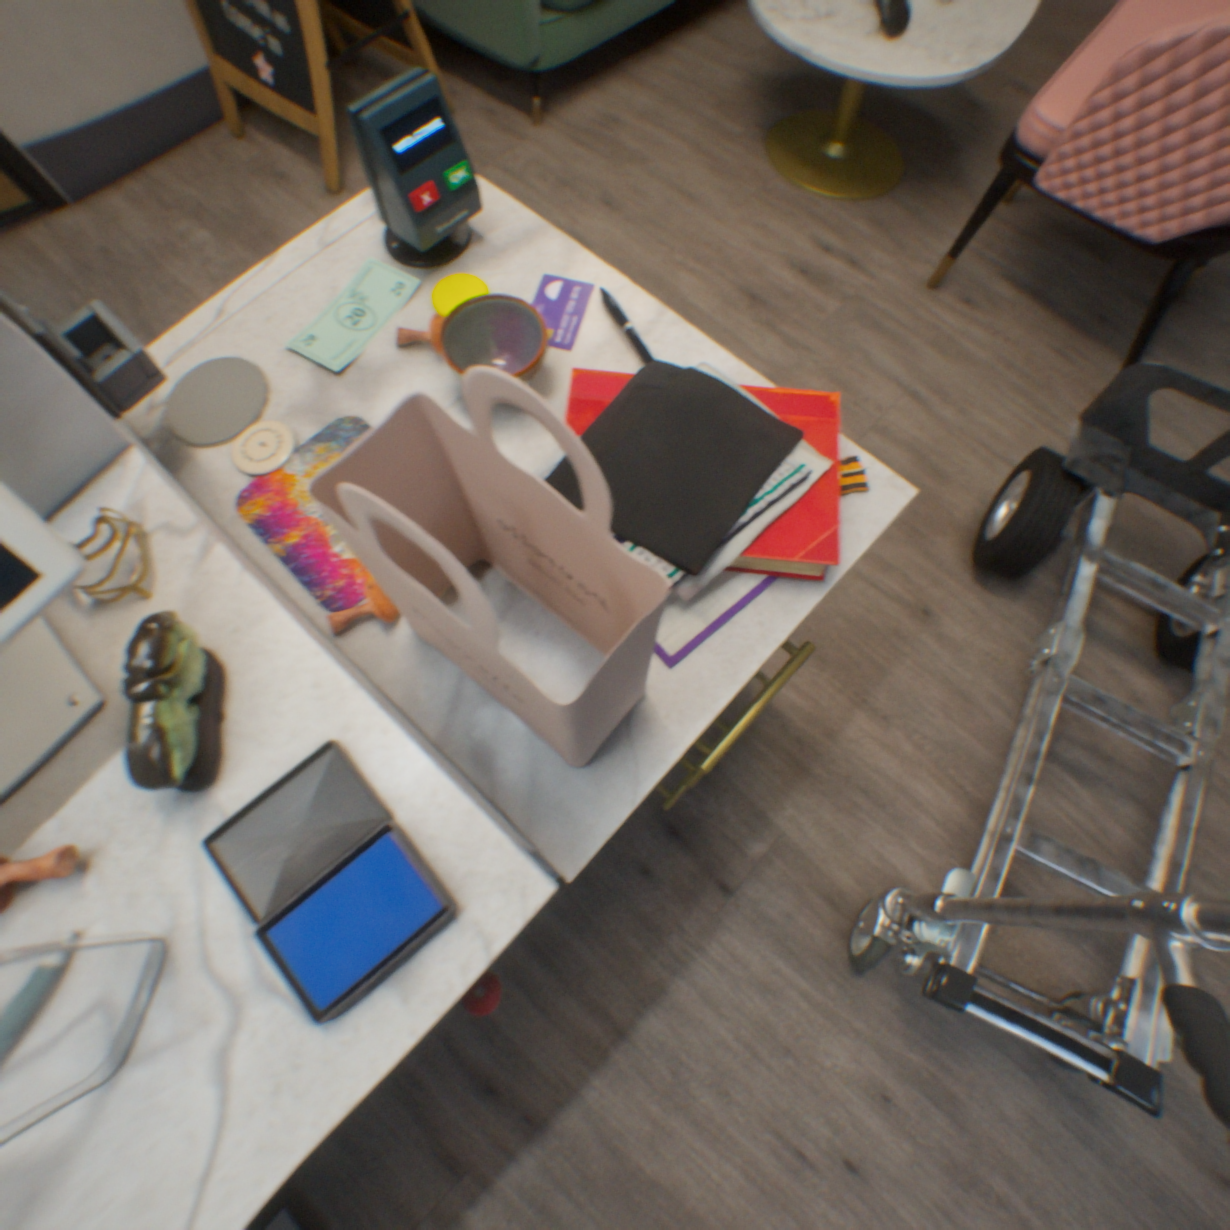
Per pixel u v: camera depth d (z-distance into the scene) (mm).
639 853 1242
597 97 1926
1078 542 1193
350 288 698
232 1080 345
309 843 384
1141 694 1353
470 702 557
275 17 1500
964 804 1279
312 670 421
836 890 1226
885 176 1818
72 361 464
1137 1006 911
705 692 563
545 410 310
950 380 1600
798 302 1670
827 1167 1076
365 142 584
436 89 583
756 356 1614
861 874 1236
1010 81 2003
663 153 1842
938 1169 1074
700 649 575
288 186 1796
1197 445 1561
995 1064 1128
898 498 626
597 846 522
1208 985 1173
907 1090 1116
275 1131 337
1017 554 1273
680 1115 1104
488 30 1630
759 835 1256
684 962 1184
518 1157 1078
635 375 616
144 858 382
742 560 587
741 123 1895
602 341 680
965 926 949
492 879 382
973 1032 1146
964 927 949
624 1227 1044
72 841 383
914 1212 1055
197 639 396
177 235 1739
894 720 1330
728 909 1214
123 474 465
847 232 1753
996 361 1623
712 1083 1122
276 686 417
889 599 1414
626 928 1201
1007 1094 1112
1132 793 1286
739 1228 1045
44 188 1727
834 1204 1057
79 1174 333
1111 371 1627
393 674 564
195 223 1753
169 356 670
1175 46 1099
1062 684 1073
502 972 1175
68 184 1745
